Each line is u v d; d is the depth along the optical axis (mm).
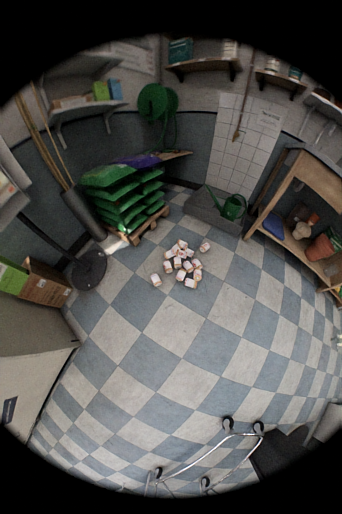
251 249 869
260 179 744
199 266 733
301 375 313
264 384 370
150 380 449
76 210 555
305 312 569
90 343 528
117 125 428
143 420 292
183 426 273
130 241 828
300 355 406
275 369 409
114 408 318
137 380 444
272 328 559
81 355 477
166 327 608
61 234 634
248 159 655
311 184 252
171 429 259
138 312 646
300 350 427
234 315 629
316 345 398
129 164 512
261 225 746
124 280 742
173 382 446
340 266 419
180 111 501
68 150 324
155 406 357
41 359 215
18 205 155
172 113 442
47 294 480
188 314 643
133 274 763
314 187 248
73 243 778
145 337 577
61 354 344
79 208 559
